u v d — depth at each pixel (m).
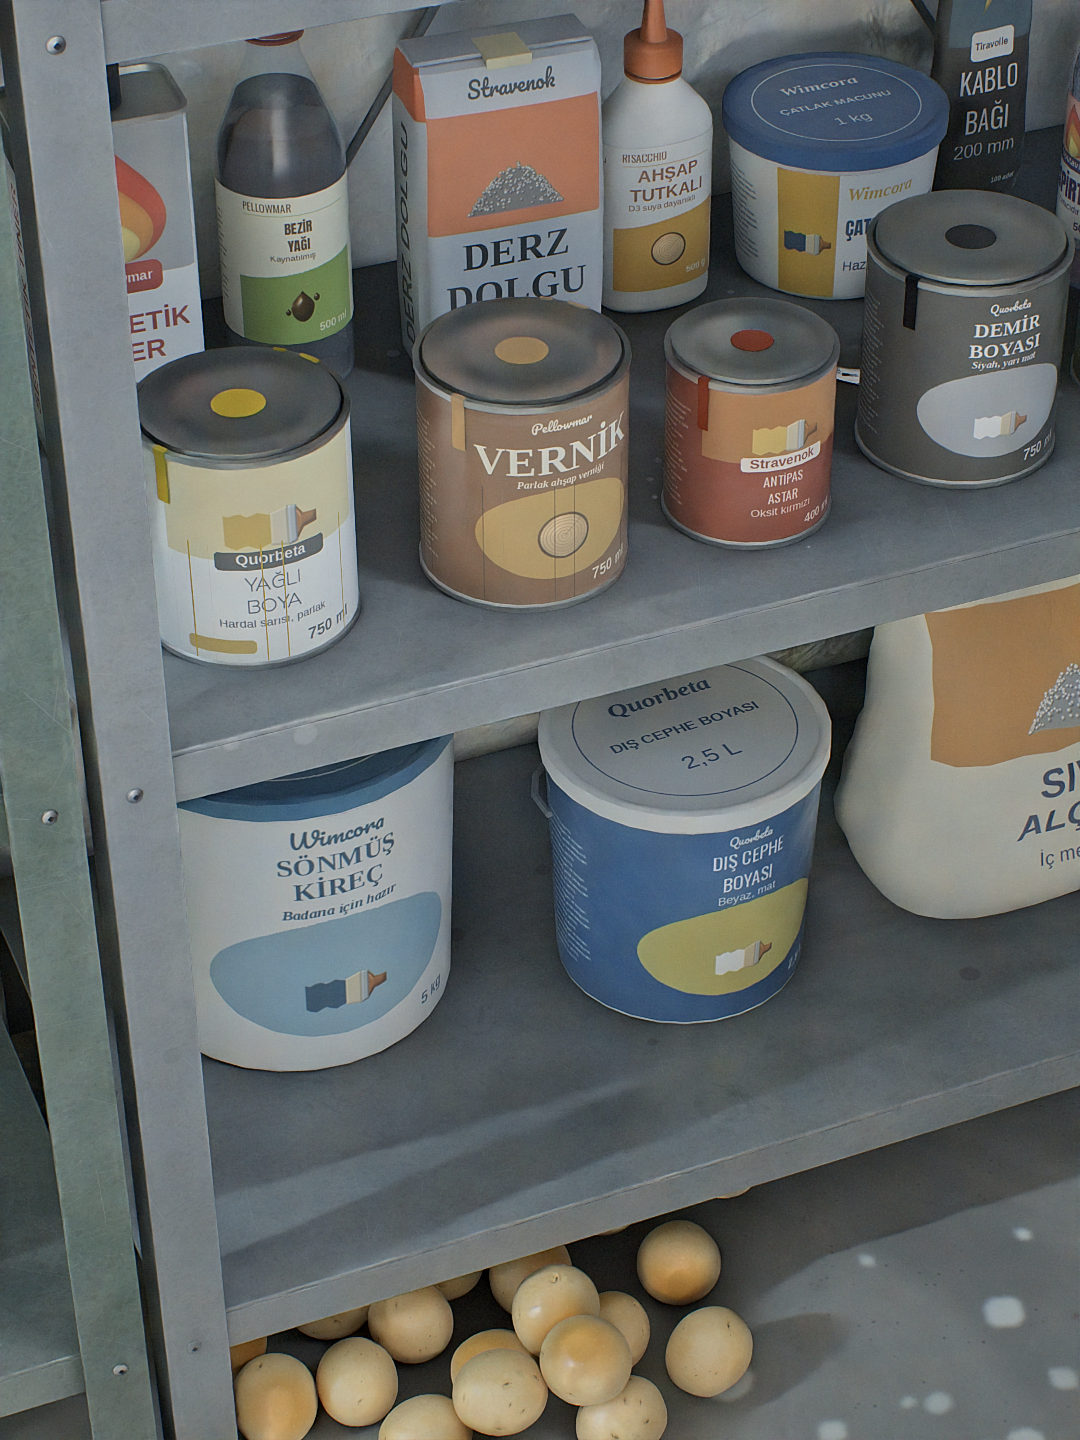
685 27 1.825
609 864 1.794
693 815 1.750
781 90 1.779
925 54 1.901
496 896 1.951
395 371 1.728
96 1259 1.620
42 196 1.272
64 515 1.376
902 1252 1.891
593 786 1.771
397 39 1.758
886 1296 1.864
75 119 1.259
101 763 1.443
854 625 1.582
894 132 1.737
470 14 1.766
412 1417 1.734
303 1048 1.815
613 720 1.821
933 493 1.629
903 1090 1.814
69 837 1.460
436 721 1.513
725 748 1.799
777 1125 1.792
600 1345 1.722
